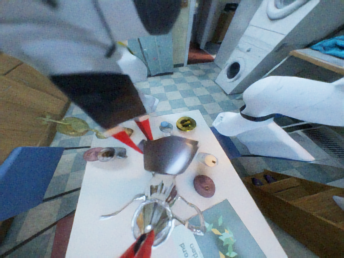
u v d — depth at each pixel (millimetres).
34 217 804
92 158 373
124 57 262
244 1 1368
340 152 952
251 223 310
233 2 2497
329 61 665
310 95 175
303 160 350
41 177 435
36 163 432
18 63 1074
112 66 84
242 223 307
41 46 58
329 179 929
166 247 283
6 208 334
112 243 290
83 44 66
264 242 286
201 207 334
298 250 490
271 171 906
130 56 268
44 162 458
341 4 651
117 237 296
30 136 996
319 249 430
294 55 800
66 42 61
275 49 914
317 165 1003
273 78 199
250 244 282
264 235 294
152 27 118
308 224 442
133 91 104
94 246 287
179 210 330
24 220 795
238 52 1244
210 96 1669
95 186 375
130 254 128
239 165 1015
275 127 424
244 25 1454
